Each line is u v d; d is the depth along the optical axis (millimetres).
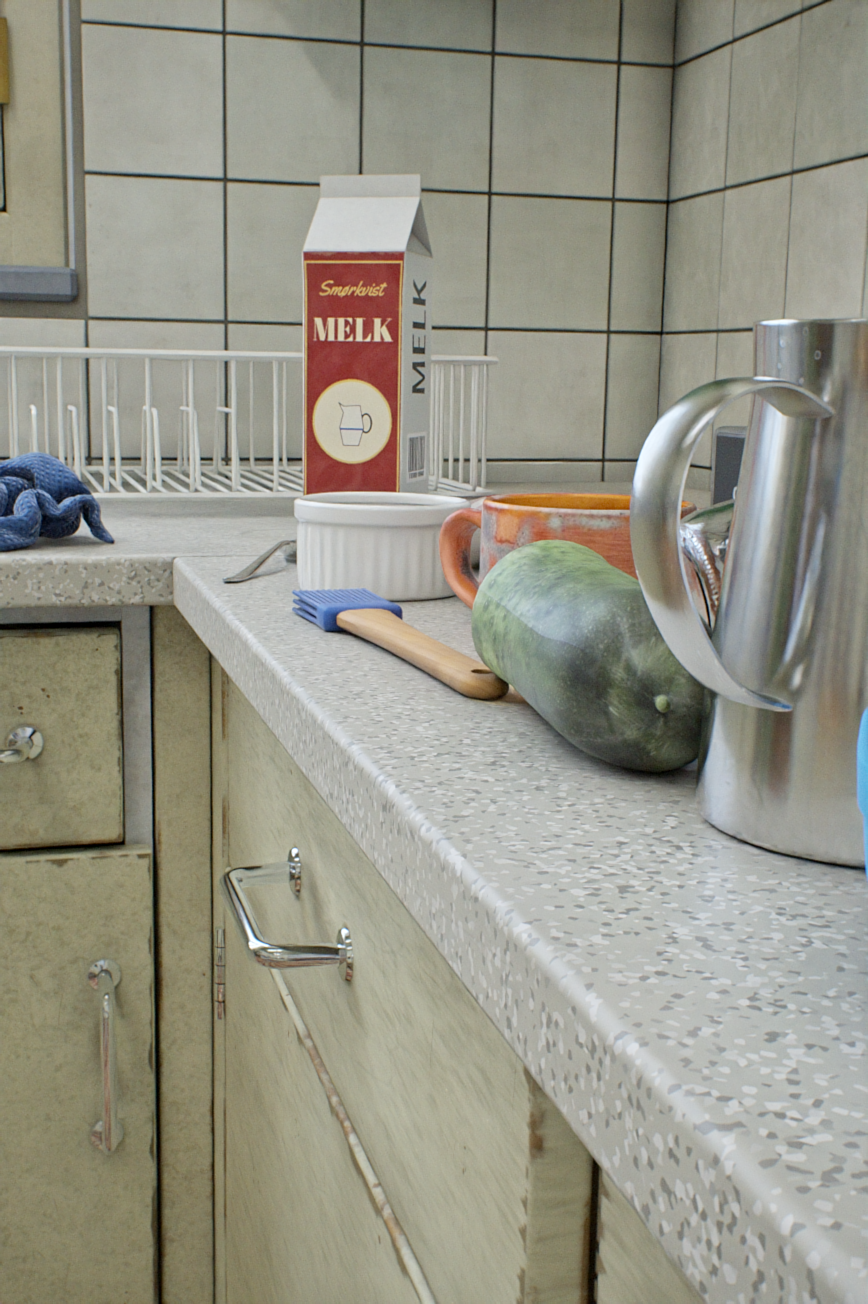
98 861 999
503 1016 333
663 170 1619
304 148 1519
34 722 972
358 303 998
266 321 1541
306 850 708
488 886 348
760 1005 284
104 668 978
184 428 1495
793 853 370
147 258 1499
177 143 1487
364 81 1524
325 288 1002
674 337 1619
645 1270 340
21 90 1564
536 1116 411
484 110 1560
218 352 1176
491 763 455
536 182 1586
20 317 1482
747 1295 225
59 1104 1020
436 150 1554
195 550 969
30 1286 1037
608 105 1592
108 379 1510
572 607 452
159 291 1508
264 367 1547
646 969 300
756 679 375
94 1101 1026
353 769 468
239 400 1546
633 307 1638
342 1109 660
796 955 309
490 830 389
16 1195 1024
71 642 970
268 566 898
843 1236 208
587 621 438
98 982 999
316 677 577
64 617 986
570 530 620
